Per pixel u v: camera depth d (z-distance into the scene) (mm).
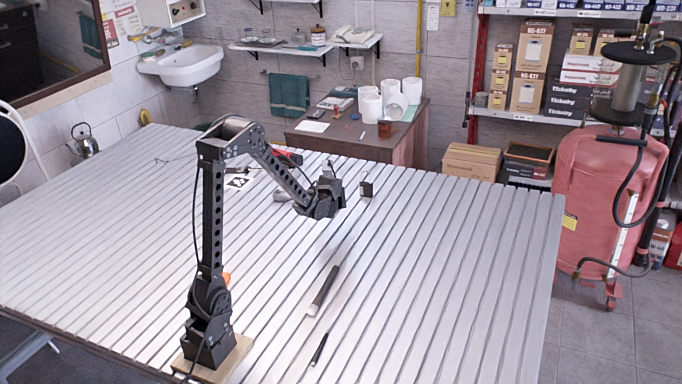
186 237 1691
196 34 3490
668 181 2056
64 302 1450
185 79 3150
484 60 2762
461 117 2982
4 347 2362
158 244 1655
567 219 2245
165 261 1579
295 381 1178
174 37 3337
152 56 3181
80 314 1406
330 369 1200
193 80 3185
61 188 2002
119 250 1640
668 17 2133
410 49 2904
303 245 1607
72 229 1757
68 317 1398
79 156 2826
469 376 1163
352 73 3137
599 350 2156
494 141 2972
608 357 2124
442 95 2963
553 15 2304
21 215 1859
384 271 1481
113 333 1338
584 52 2379
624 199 2075
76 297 1464
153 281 1503
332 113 2666
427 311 1355
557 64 2617
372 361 1213
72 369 2230
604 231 2169
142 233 1713
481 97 2667
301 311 1364
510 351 1216
